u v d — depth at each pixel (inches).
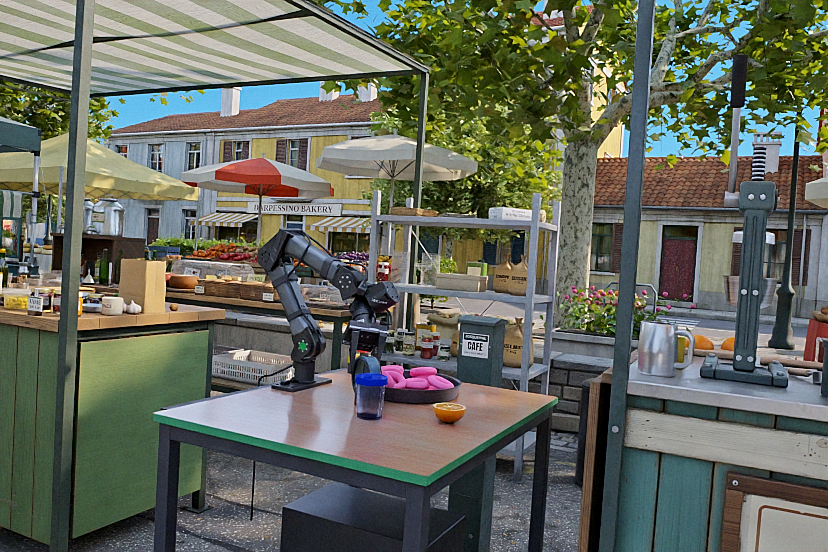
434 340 155.55
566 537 110.93
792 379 58.69
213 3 124.25
